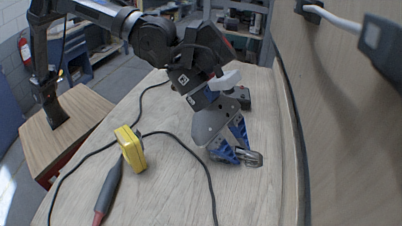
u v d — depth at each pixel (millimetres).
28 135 360
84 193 240
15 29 963
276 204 253
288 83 462
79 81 2004
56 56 1560
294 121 337
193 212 245
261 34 1042
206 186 284
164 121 405
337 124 129
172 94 490
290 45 348
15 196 665
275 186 282
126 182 275
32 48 244
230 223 230
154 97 476
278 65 564
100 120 453
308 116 206
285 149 325
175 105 453
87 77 2088
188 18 5791
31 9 165
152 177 291
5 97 920
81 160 289
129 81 2140
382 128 63
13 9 775
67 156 367
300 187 217
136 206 242
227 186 285
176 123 402
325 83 168
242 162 326
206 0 871
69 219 190
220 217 239
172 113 428
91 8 202
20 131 363
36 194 794
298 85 269
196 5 7567
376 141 68
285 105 398
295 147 282
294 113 358
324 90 169
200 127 275
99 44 2804
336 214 84
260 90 534
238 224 228
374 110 75
